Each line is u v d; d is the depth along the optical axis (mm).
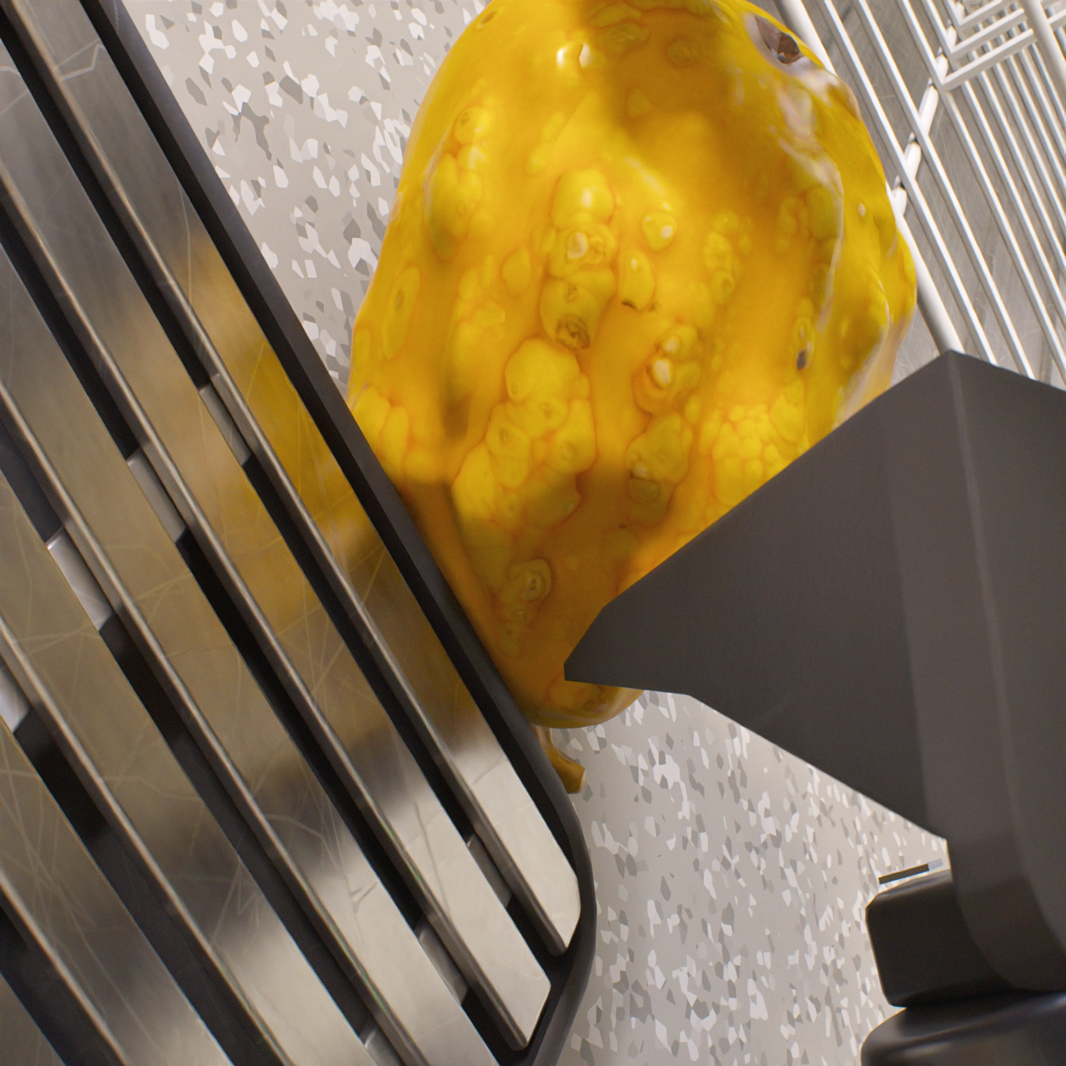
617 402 148
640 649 129
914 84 486
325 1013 130
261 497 162
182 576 132
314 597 145
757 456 149
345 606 151
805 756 94
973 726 75
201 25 187
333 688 143
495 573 154
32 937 109
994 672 75
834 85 166
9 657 115
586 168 149
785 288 151
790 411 151
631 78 153
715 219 149
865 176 164
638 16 156
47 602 119
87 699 119
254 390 147
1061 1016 128
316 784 138
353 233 200
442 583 160
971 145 417
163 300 156
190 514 136
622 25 155
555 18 158
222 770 130
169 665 128
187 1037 117
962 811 75
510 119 154
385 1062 137
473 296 152
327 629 145
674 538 152
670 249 148
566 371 147
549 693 167
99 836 135
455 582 163
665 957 209
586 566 155
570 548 154
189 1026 117
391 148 214
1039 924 72
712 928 221
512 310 150
